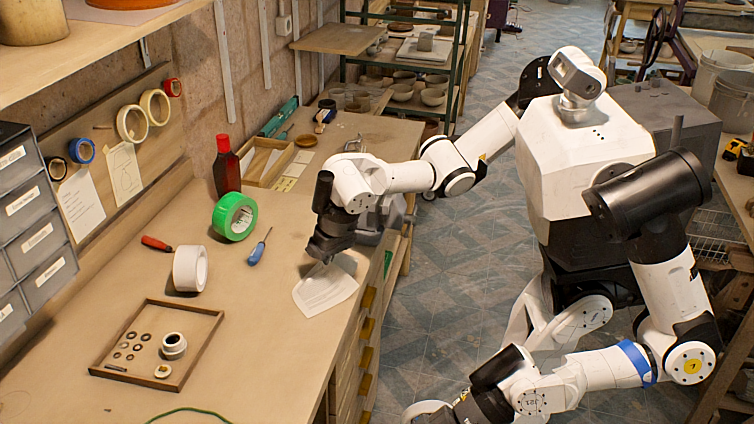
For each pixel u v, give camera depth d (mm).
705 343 892
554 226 1051
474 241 3000
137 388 1082
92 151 1211
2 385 1079
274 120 2196
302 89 2620
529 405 918
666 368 900
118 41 944
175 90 1513
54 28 904
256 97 2133
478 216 3196
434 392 2188
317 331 1218
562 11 6946
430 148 1263
